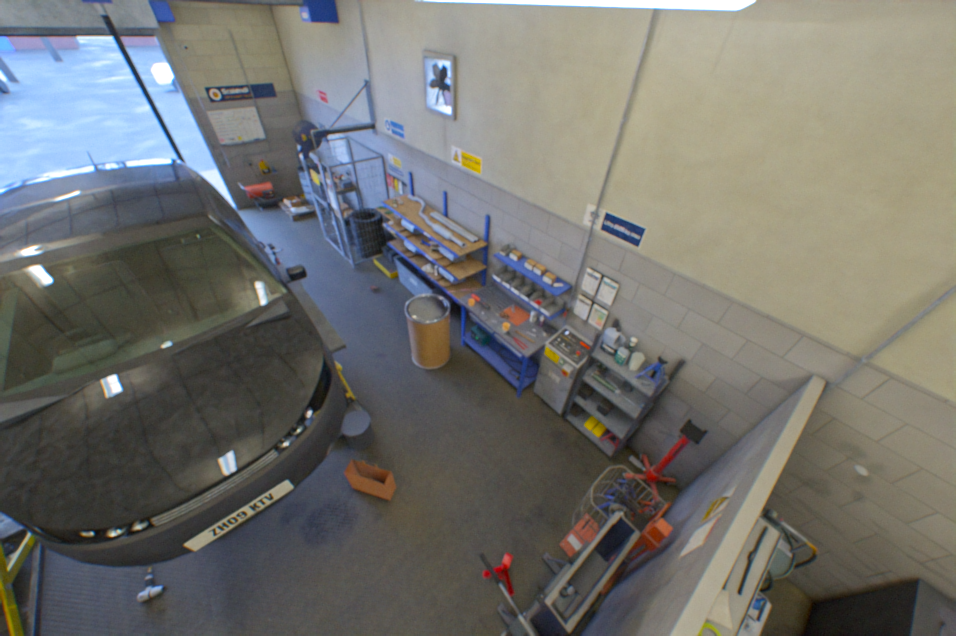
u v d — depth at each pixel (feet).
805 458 8.439
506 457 12.749
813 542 9.175
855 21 5.231
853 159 5.824
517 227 12.920
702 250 8.263
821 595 9.640
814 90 5.837
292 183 28.398
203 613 9.215
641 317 10.374
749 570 6.011
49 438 5.616
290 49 22.498
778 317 7.631
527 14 9.159
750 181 7.011
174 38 20.163
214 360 6.782
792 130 6.240
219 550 10.277
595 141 9.180
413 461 12.506
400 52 13.917
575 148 9.716
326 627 9.100
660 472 11.414
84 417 5.834
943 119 5.001
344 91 19.108
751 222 7.285
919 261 5.734
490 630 9.177
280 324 7.697
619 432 11.873
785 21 5.765
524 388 15.115
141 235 7.055
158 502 5.447
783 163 6.516
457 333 17.516
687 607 4.470
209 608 9.295
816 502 8.678
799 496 8.947
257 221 25.521
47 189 8.183
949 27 4.670
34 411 5.799
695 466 11.162
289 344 7.439
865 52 5.279
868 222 5.994
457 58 11.704
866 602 8.326
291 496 11.470
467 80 11.772
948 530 6.907
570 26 8.445
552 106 9.721
